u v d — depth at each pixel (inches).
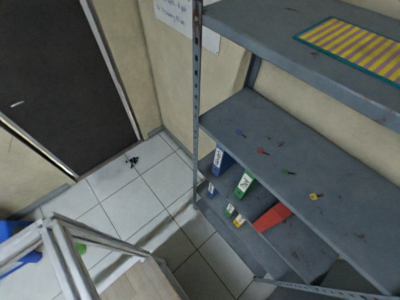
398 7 17.48
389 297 19.23
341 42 14.88
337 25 16.44
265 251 49.24
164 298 38.06
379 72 12.77
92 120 68.57
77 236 16.38
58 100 56.22
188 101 60.03
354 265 20.88
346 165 27.15
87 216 73.31
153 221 72.70
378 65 13.22
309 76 13.43
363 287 32.31
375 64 13.28
